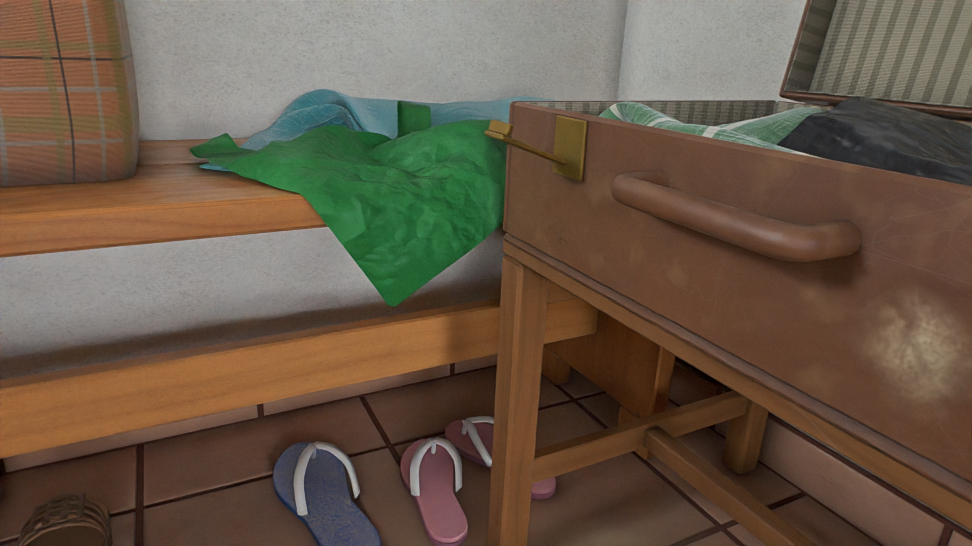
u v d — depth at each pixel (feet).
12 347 2.694
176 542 2.491
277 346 2.510
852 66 2.312
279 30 2.792
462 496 2.813
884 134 1.605
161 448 3.048
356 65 2.996
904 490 1.014
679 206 1.129
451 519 2.606
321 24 2.866
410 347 2.806
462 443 3.105
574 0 3.430
